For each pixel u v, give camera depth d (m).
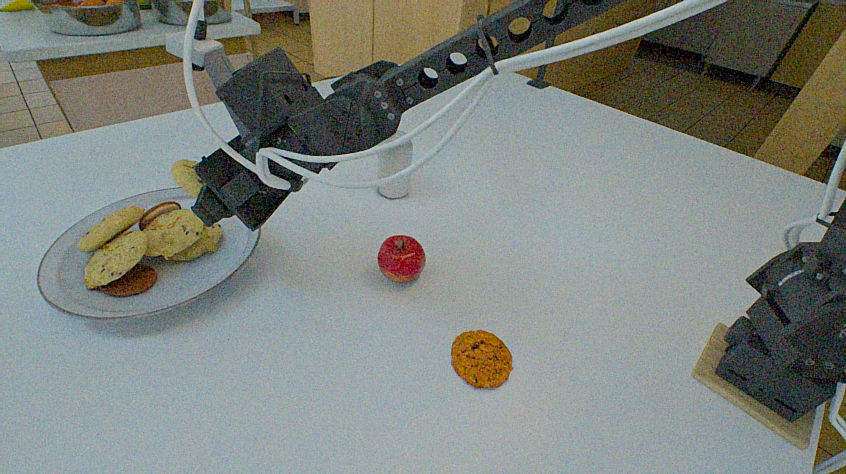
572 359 0.510
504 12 0.293
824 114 2.179
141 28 1.278
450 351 0.506
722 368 0.487
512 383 0.477
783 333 0.395
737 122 3.464
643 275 0.644
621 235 0.723
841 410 1.374
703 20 4.550
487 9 2.388
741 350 0.461
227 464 0.387
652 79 4.282
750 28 3.986
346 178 0.804
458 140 0.977
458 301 0.572
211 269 0.567
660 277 0.643
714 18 4.472
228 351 0.482
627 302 0.595
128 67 1.262
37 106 2.716
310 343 0.500
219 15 1.371
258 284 0.569
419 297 0.572
